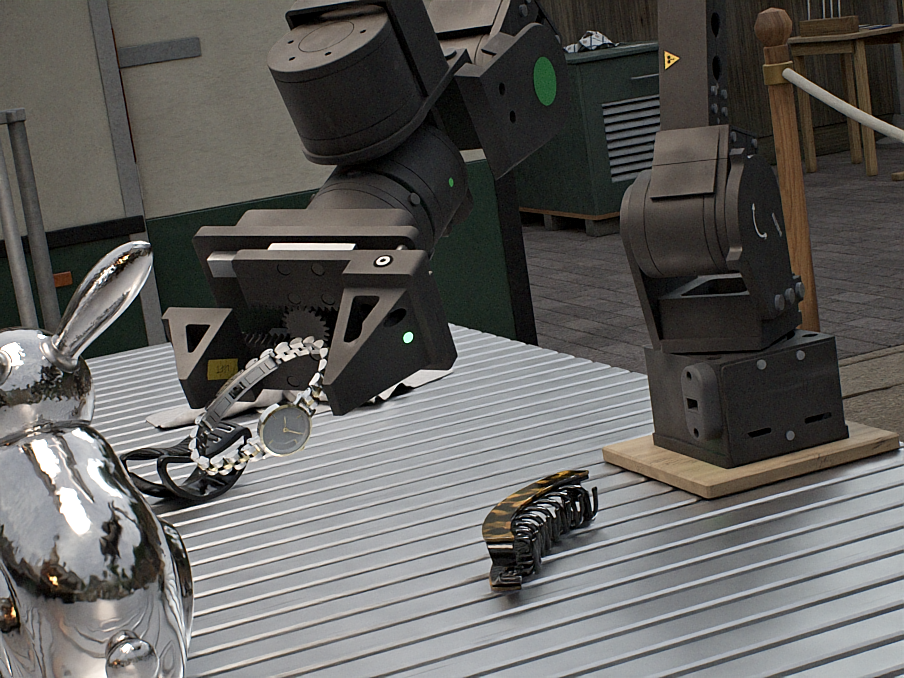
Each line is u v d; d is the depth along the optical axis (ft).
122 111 15.809
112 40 15.717
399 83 2.659
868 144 28.301
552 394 4.862
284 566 3.670
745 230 3.645
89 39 15.663
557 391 4.889
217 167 16.481
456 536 3.699
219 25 16.346
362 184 2.668
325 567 3.622
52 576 2.886
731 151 3.665
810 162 29.938
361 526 3.875
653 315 3.857
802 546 3.314
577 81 25.724
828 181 28.562
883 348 16.377
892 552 3.226
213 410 2.513
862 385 15.103
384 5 2.777
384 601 3.361
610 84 25.899
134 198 15.923
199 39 16.303
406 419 4.826
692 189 3.674
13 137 9.070
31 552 2.914
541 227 28.229
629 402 4.649
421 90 2.728
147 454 4.324
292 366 2.631
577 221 27.671
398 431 4.702
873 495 3.555
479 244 17.365
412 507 3.970
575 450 4.241
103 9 15.662
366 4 2.719
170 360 6.276
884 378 15.229
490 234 17.389
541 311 20.830
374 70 2.621
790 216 10.665
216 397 2.564
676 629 2.992
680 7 3.768
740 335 3.794
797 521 3.464
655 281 3.872
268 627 3.309
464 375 5.282
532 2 3.002
